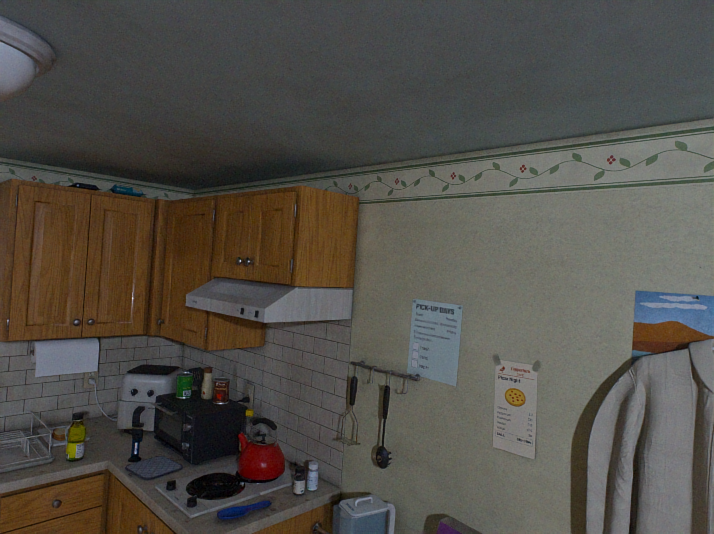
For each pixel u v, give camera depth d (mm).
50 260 2267
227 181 2682
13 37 935
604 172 1389
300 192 1850
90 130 1743
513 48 915
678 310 1247
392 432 1878
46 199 2246
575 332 1423
